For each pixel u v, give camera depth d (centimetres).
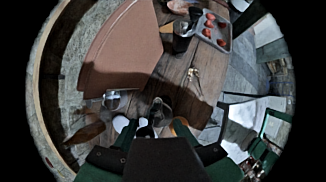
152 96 29.6
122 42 8.7
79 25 12.6
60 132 14.6
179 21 12.0
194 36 25.7
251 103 21.9
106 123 33.9
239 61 91.8
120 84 13.9
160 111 13.2
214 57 25.3
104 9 17.9
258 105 20.6
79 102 31.1
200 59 26.3
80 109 32.6
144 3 6.2
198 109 27.6
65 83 18.9
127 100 31.1
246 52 85.1
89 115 36.0
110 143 35.0
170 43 27.4
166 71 28.3
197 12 8.0
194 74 27.0
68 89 21.5
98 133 35.9
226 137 25.0
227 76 99.2
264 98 18.9
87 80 6.5
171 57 27.7
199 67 26.6
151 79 29.2
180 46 17.7
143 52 15.5
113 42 7.3
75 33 13.4
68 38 11.3
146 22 9.9
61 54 11.5
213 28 23.4
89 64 7.6
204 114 27.3
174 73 28.0
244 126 23.0
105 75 9.1
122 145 6.2
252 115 21.8
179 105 28.4
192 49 26.4
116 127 29.2
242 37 81.9
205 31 22.6
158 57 26.3
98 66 7.2
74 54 19.0
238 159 23.1
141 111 30.5
